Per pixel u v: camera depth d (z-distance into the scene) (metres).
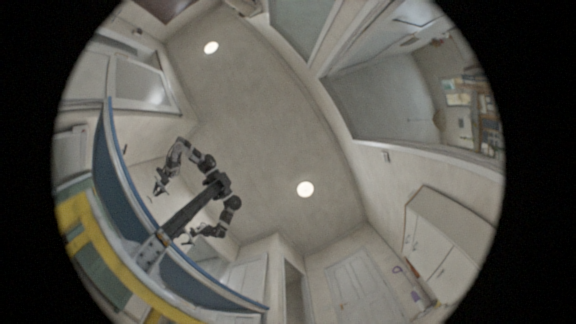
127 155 0.973
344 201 2.504
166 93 1.269
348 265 1.931
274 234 2.547
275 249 2.104
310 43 1.746
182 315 0.082
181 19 1.079
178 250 0.384
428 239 0.378
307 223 2.623
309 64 1.276
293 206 2.519
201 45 1.691
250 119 2.136
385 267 1.345
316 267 2.339
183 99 1.775
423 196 0.546
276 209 2.535
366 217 2.549
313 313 1.294
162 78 1.223
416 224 0.523
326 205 2.519
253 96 2.039
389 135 2.156
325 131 2.178
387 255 1.520
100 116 0.195
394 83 1.842
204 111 2.083
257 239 2.666
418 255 0.486
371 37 0.467
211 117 2.115
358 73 1.870
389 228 1.508
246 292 1.290
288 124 2.157
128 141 0.842
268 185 2.414
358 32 0.438
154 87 1.030
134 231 0.378
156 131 1.237
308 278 2.161
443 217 0.301
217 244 2.175
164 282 0.521
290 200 2.486
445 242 0.206
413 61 1.532
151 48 0.970
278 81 1.973
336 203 2.512
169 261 0.407
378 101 1.993
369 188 1.792
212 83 1.953
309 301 1.544
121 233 0.419
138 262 0.132
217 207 2.544
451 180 0.301
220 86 1.976
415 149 0.591
